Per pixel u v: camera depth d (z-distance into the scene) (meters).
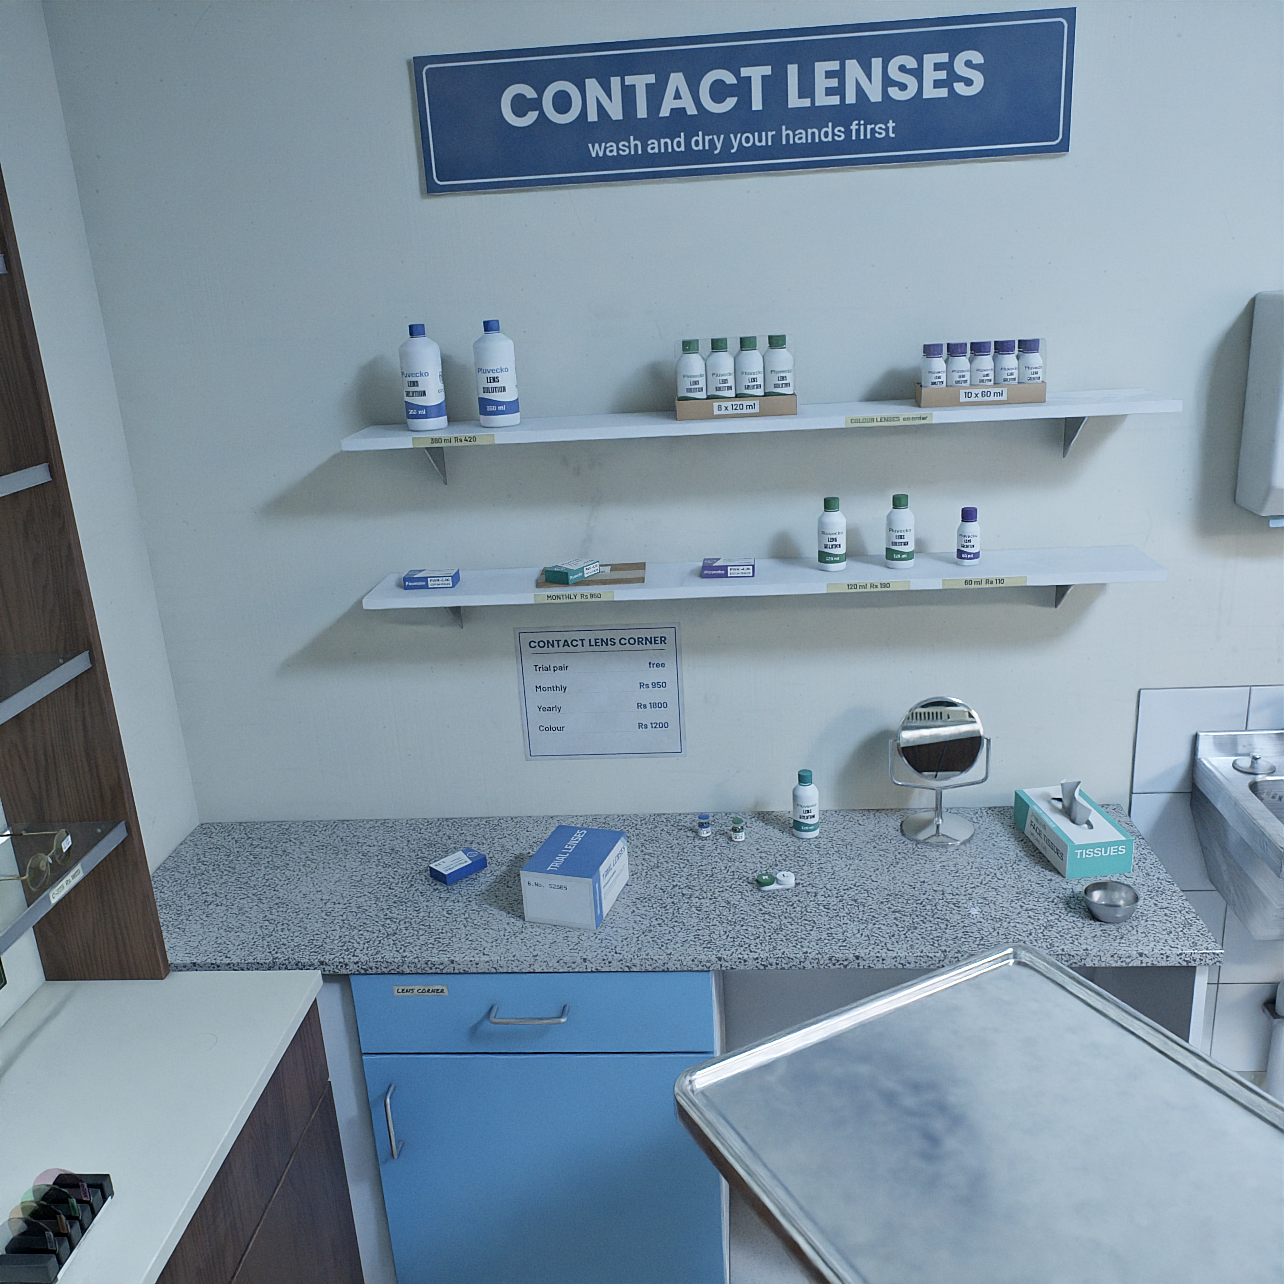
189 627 2.150
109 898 1.683
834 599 2.051
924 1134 1.157
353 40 1.824
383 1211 1.959
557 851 1.883
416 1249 1.955
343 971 1.787
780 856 2.011
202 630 2.150
